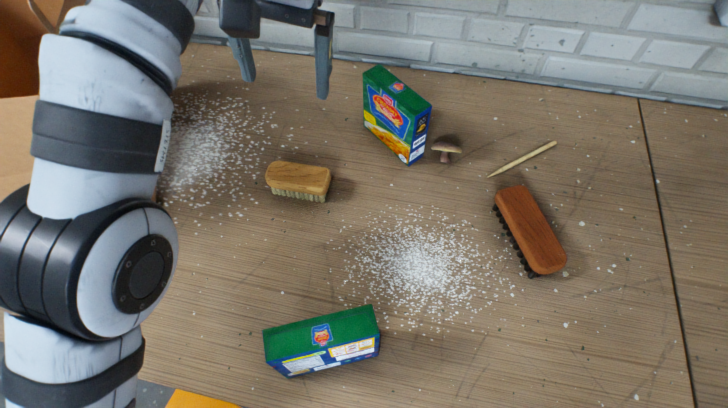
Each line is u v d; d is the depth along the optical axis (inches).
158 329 22.85
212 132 30.45
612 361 21.26
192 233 26.02
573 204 26.33
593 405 20.20
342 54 35.06
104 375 7.63
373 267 24.45
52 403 7.07
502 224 25.72
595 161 28.08
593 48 29.39
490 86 32.18
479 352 21.72
